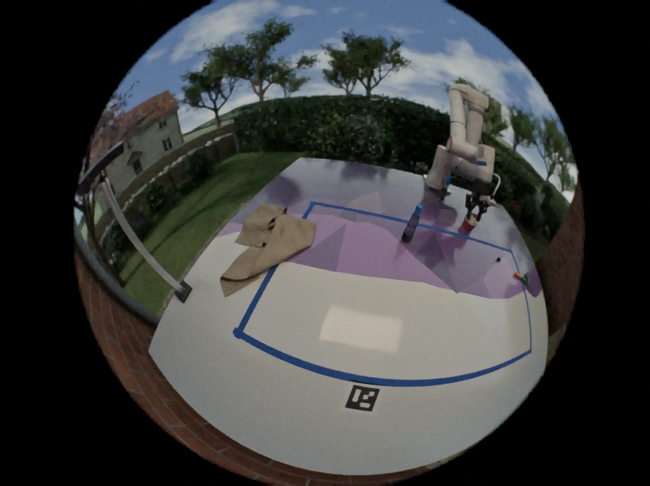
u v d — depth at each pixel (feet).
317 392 0.685
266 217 1.797
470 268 1.287
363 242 1.595
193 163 8.471
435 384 0.608
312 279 1.313
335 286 1.266
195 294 1.119
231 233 1.699
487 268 1.249
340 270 1.373
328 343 0.944
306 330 1.010
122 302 0.743
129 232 0.501
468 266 1.308
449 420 0.296
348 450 0.301
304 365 0.825
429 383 0.629
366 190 2.302
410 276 1.300
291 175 2.695
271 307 1.125
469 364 0.624
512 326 0.663
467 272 1.258
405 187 2.416
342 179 2.545
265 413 0.519
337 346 0.927
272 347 0.902
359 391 0.682
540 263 2.892
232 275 1.254
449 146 1.583
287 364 0.823
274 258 1.366
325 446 0.340
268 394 0.640
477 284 1.139
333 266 1.403
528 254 1.249
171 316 0.893
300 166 2.980
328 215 1.894
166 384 0.444
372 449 0.283
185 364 0.620
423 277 1.281
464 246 1.508
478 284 1.136
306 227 1.705
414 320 1.016
